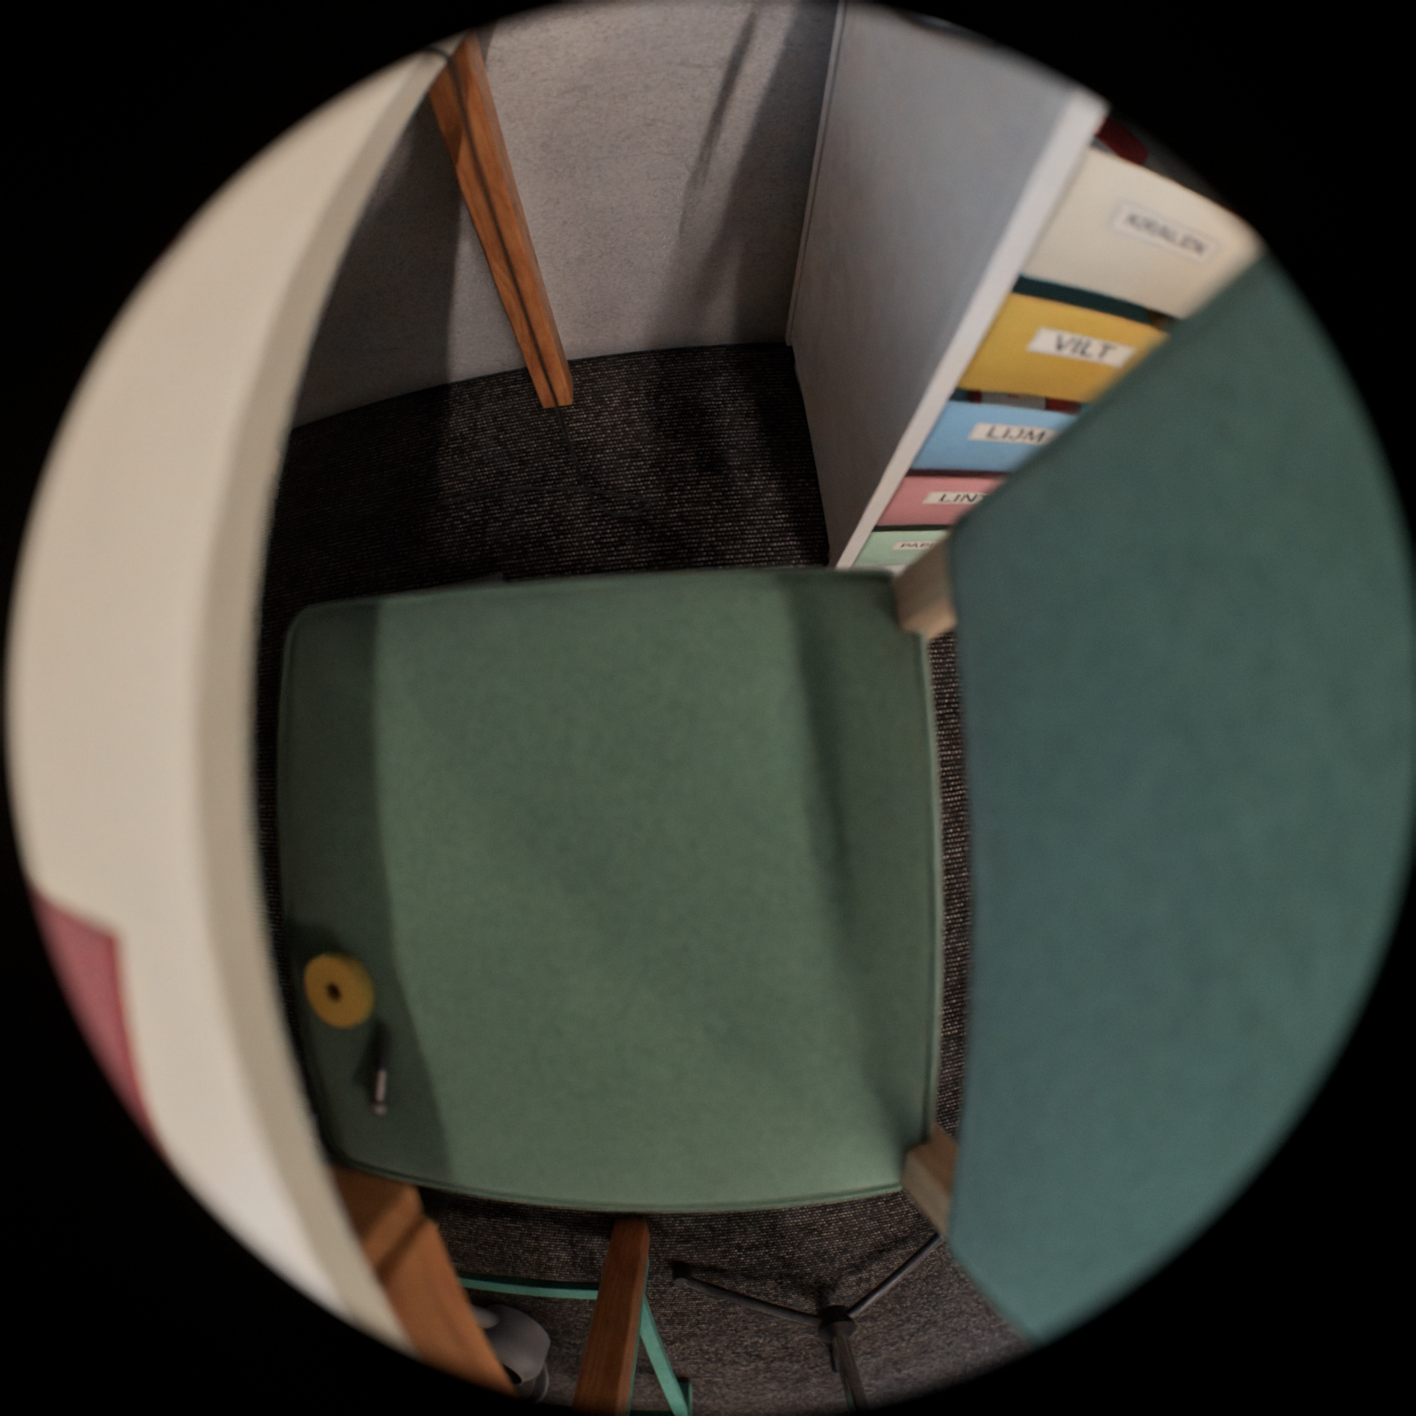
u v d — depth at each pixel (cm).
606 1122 34.9
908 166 33.5
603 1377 38.2
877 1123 35.6
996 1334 70.1
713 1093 35.6
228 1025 11.2
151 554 12.8
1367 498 7.5
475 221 52.7
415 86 18.5
